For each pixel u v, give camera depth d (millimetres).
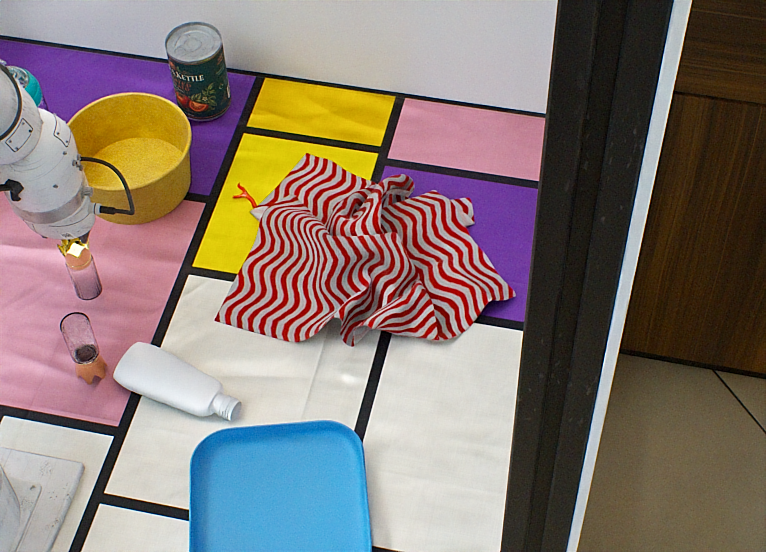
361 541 1284
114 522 1306
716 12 1619
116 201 1491
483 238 1506
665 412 2259
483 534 1289
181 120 1539
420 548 1281
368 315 1441
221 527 1298
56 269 1495
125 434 1365
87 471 1340
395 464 1337
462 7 1514
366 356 1415
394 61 1605
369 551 1253
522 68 1568
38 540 1283
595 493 2171
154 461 1345
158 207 1519
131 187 1466
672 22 470
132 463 1345
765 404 2264
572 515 775
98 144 1583
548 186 552
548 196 557
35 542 1282
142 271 1490
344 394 1387
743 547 2108
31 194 1247
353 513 1303
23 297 1473
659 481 2182
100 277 1487
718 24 1633
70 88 1665
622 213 555
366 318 1440
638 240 567
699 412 2258
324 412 1375
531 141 1593
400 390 1389
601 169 550
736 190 1855
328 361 1412
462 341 1423
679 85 1726
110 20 1658
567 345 655
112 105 1559
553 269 595
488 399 1379
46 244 1517
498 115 1620
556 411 705
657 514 2146
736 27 1630
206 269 1490
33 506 1301
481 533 1289
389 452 1345
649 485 2178
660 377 2301
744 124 1754
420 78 1618
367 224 1450
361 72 1633
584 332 628
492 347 1418
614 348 633
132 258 1502
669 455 2210
